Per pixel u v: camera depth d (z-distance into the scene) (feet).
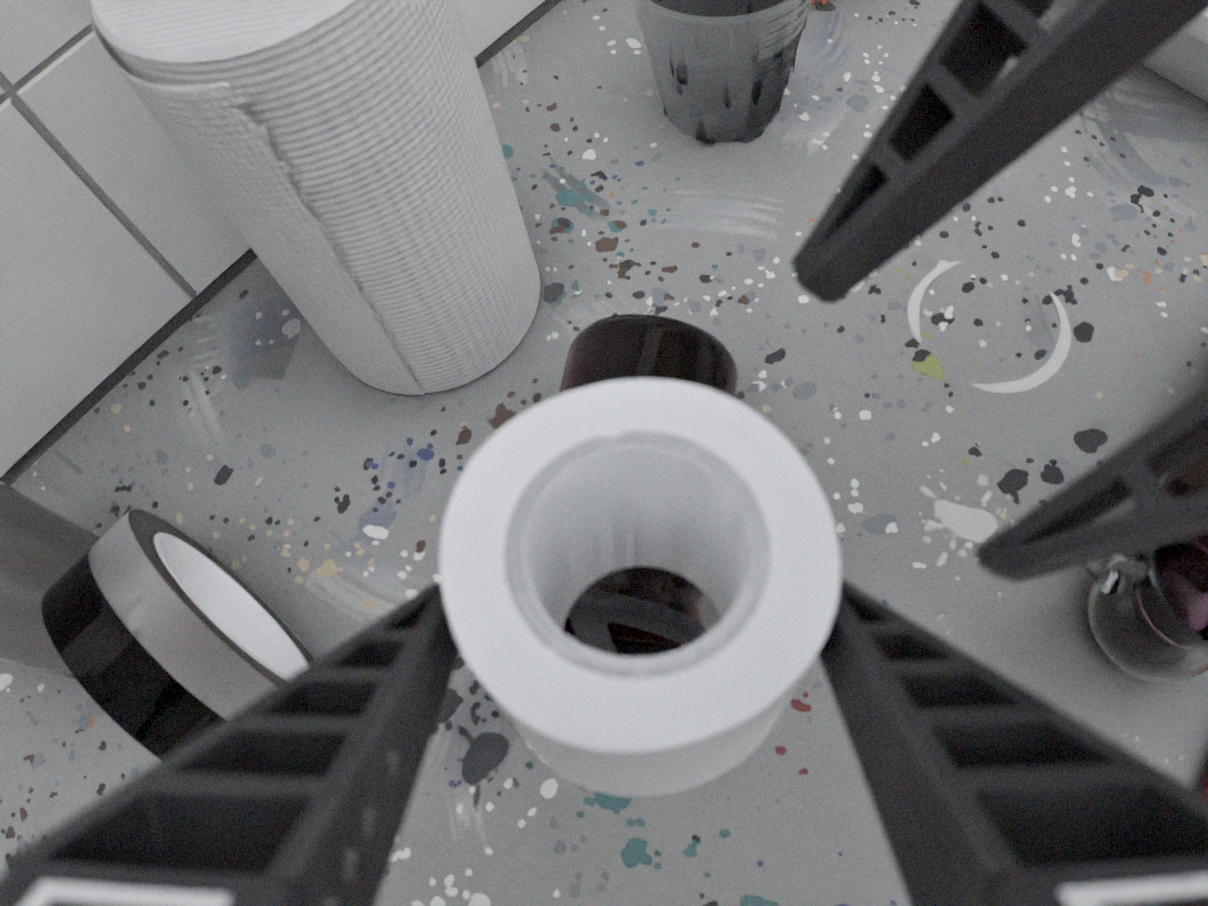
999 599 1.175
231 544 1.341
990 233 1.405
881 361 1.337
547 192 1.539
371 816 0.291
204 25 0.797
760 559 0.407
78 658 0.915
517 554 0.415
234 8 0.801
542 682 0.387
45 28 1.064
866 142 1.506
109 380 1.514
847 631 0.385
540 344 1.417
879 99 1.541
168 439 1.430
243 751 0.314
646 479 0.469
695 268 1.441
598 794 1.137
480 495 0.431
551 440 0.443
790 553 0.407
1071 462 1.238
